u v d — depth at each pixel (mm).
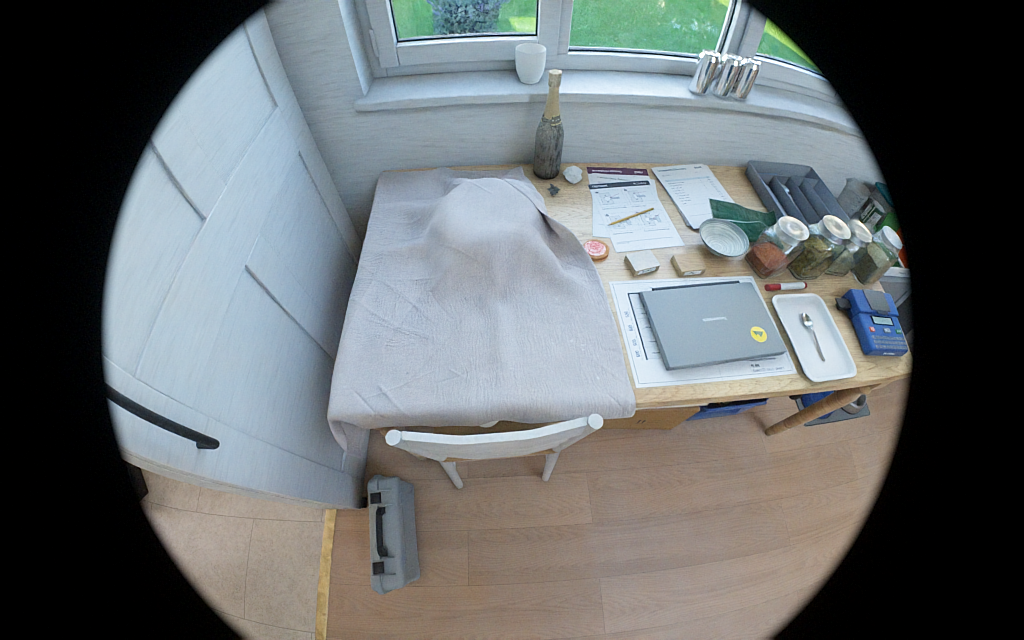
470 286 885
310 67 896
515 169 1128
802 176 1171
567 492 1348
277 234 879
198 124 577
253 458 731
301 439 955
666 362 786
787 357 806
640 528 1277
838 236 785
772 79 1061
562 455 1419
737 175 1163
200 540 1218
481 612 1143
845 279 933
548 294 899
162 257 522
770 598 1117
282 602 1132
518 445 622
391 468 1394
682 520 1285
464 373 791
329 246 1182
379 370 796
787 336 836
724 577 1174
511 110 1062
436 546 1253
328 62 891
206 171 608
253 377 769
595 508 1317
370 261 956
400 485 1149
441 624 1122
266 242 817
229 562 1187
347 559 1222
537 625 1121
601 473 1382
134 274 461
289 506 1310
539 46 970
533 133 1133
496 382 773
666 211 1059
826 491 1305
